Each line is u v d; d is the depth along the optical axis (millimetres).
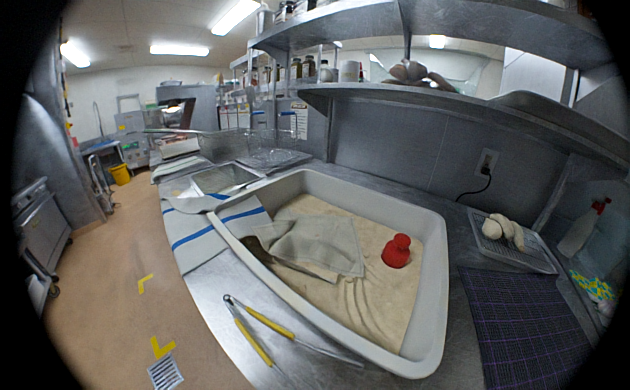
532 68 354
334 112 750
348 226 544
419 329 196
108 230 998
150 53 1672
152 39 1292
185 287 843
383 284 352
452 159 518
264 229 422
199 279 218
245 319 178
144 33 1058
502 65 1443
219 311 179
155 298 678
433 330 157
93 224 903
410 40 445
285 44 678
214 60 3103
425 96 318
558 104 99
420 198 557
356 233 516
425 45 1997
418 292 305
